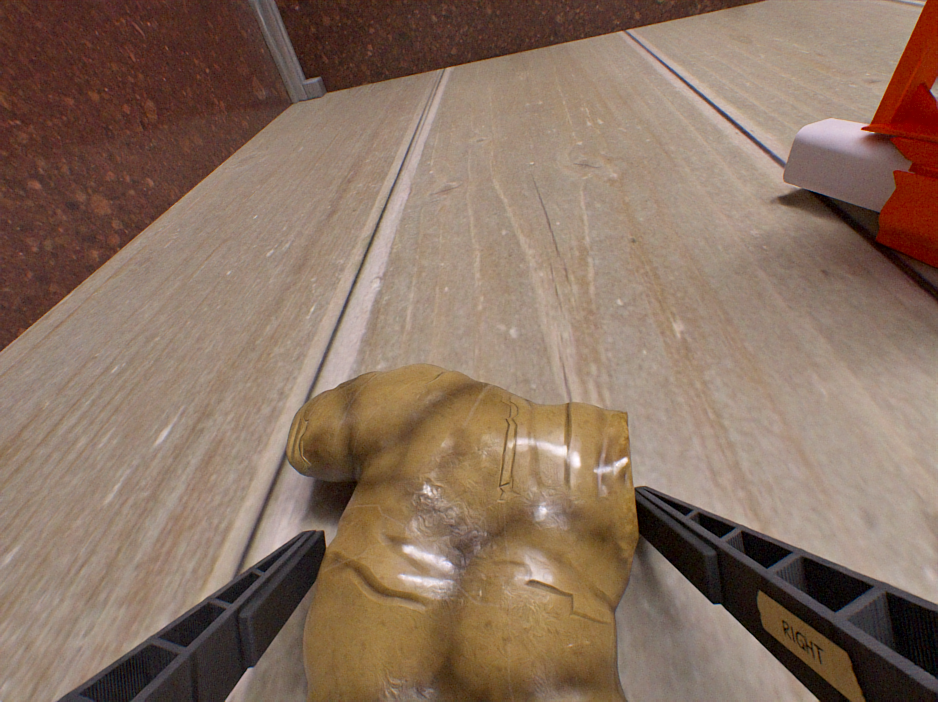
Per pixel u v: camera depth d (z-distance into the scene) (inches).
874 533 3.39
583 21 17.39
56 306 9.09
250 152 14.95
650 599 3.35
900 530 3.37
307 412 4.13
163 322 7.78
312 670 2.75
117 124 10.93
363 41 18.28
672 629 3.19
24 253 8.67
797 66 10.97
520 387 5.13
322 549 3.55
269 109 17.67
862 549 3.33
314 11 17.62
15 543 4.89
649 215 7.29
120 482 5.24
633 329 5.46
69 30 9.95
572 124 11.03
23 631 4.13
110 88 10.83
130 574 4.34
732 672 2.96
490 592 2.65
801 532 3.49
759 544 2.46
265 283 8.11
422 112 14.47
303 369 6.11
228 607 2.43
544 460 3.10
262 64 17.47
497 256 7.27
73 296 9.29
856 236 5.92
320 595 2.99
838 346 4.70
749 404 4.40
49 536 4.87
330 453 3.75
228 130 15.07
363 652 2.59
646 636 3.19
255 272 8.50
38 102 9.17
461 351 5.77
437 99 15.31
